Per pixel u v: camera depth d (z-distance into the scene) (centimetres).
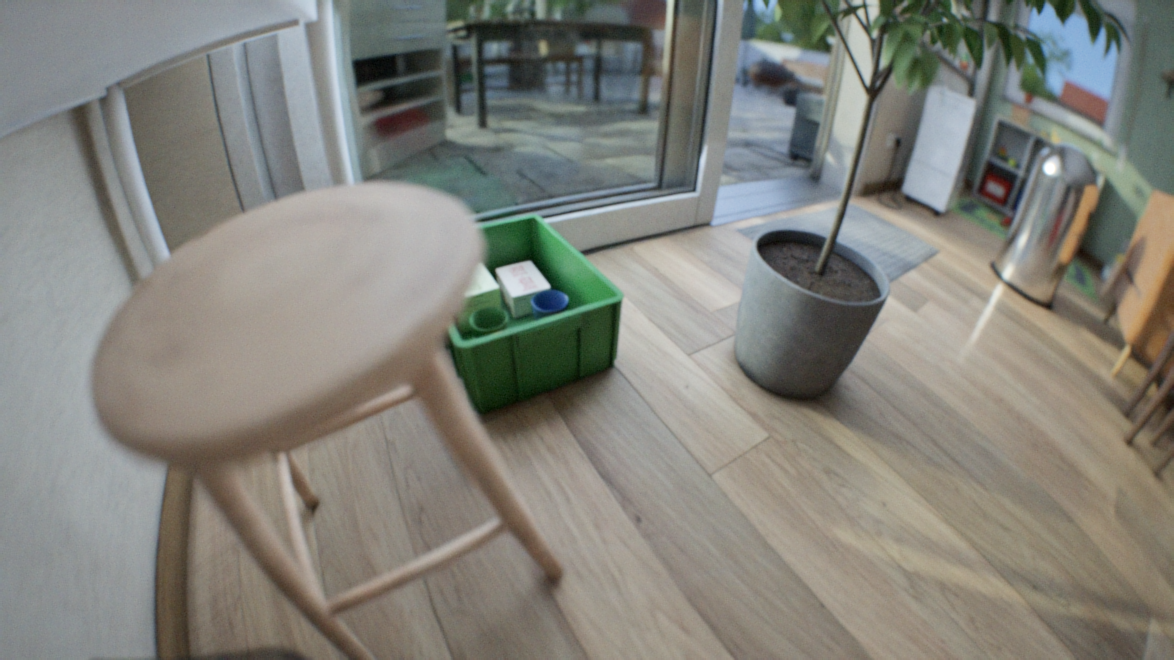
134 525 29.3
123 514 27.9
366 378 16.7
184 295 20.2
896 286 111.0
